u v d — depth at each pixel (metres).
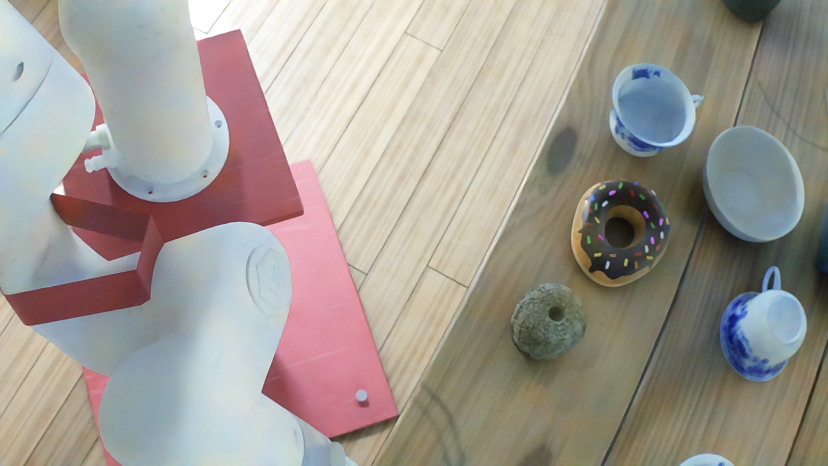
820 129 0.840
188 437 0.457
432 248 1.596
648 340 0.777
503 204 1.617
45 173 0.424
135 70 0.680
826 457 0.723
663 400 0.757
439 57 1.726
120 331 0.526
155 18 0.625
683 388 0.759
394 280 1.580
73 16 0.625
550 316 0.761
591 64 0.876
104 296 0.508
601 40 0.886
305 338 1.540
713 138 0.842
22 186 0.424
